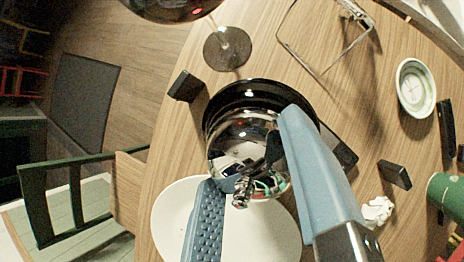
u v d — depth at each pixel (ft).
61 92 4.232
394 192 0.691
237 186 0.269
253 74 0.763
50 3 4.432
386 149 0.686
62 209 2.095
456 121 0.566
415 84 0.595
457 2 0.420
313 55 0.709
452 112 0.529
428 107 0.567
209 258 0.238
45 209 1.129
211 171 0.298
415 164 0.656
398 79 0.575
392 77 0.645
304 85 0.731
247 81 0.309
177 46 3.341
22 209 1.398
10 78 5.355
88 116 3.976
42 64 4.576
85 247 1.790
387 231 0.710
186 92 0.698
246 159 0.254
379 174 0.702
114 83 3.702
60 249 1.442
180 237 0.889
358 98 0.692
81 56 3.913
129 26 3.512
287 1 0.696
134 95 3.623
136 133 3.699
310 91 0.729
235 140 0.260
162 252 0.889
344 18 0.657
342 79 0.697
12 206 1.251
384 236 0.715
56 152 4.586
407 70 0.593
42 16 4.273
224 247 0.847
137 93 3.604
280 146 0.257
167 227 0.884
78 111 4.064
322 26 0.683
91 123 3.968
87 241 1.913
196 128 0.830
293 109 0.223
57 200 2.173
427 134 0.627
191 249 0.233
